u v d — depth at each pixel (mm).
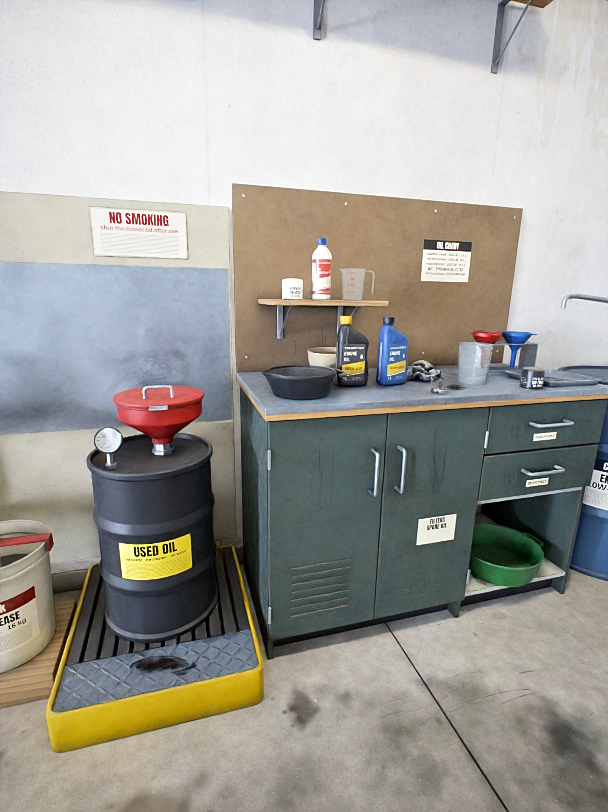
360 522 1391
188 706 1218
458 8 1639
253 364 1738
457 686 1361
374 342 1864
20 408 1545
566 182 1958
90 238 1477
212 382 1716
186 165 1514
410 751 1163
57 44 1333
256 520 1515
